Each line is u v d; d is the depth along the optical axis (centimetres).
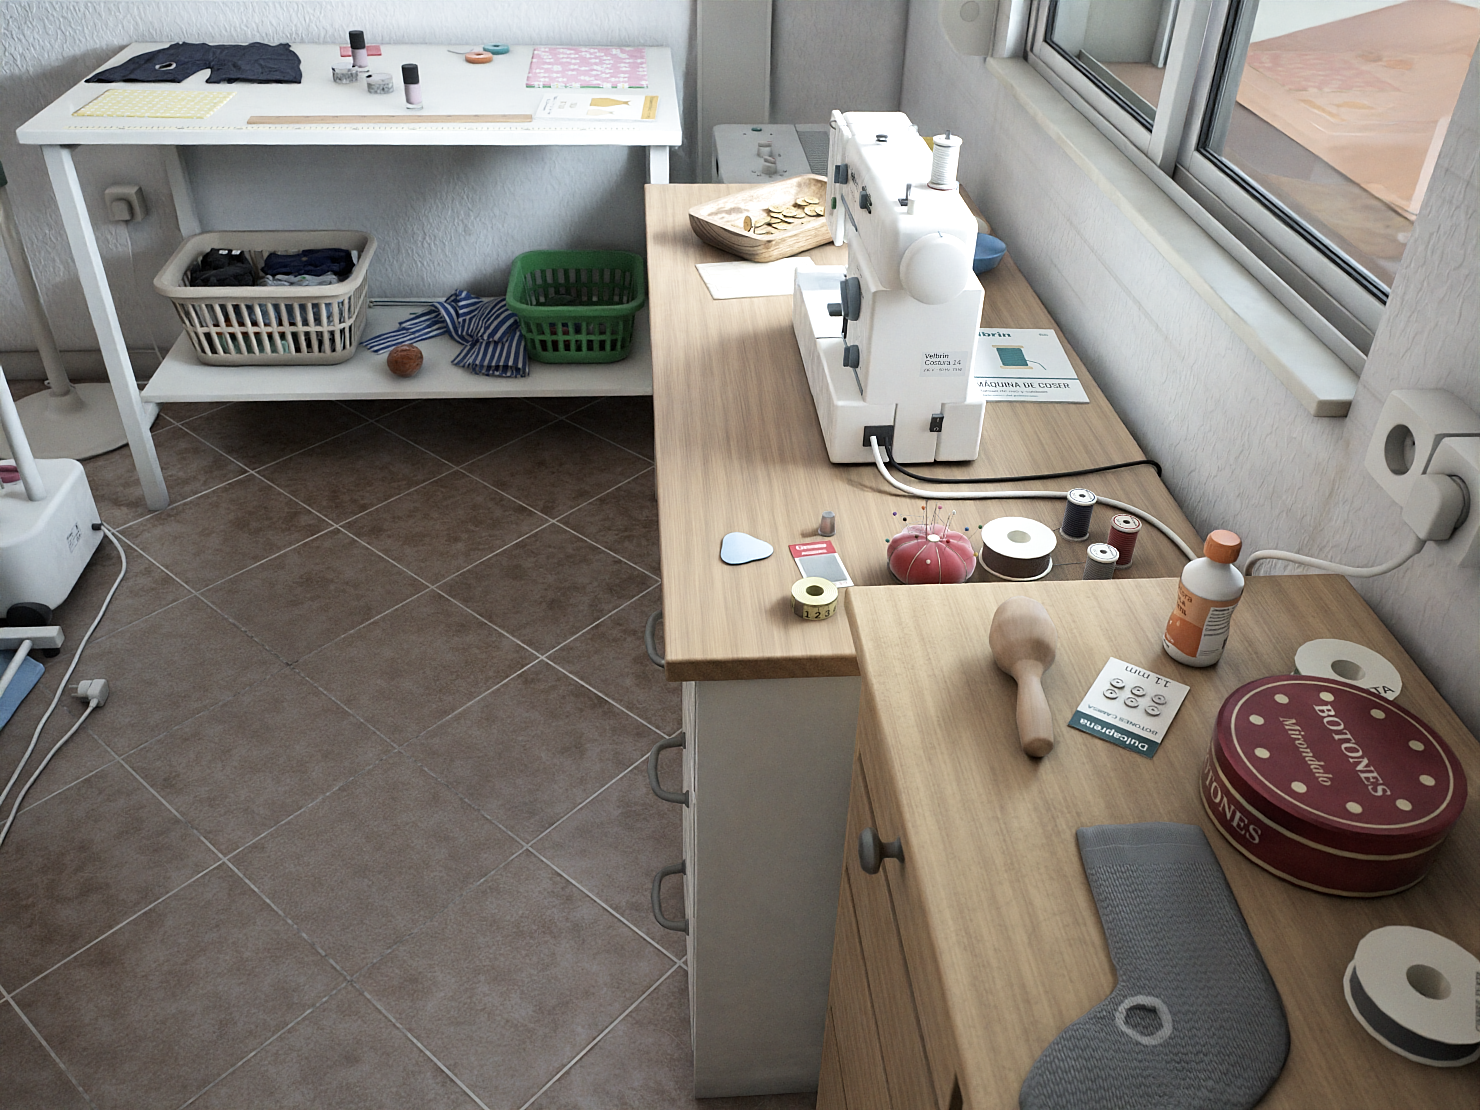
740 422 148.1
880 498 135.1
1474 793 85.5
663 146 226.2
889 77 283.4
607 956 173.5
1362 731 81.7
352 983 168.9
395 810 194.7
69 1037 161.2
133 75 240.5
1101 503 135.2
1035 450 144.5
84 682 211.9
